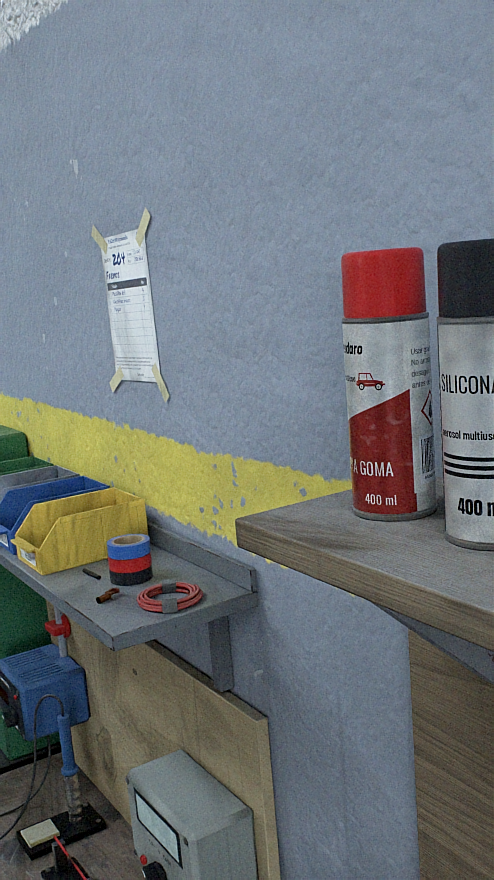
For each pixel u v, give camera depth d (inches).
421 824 33.55
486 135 26.49
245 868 45.15
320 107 32.75
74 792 61.29
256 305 38.66
